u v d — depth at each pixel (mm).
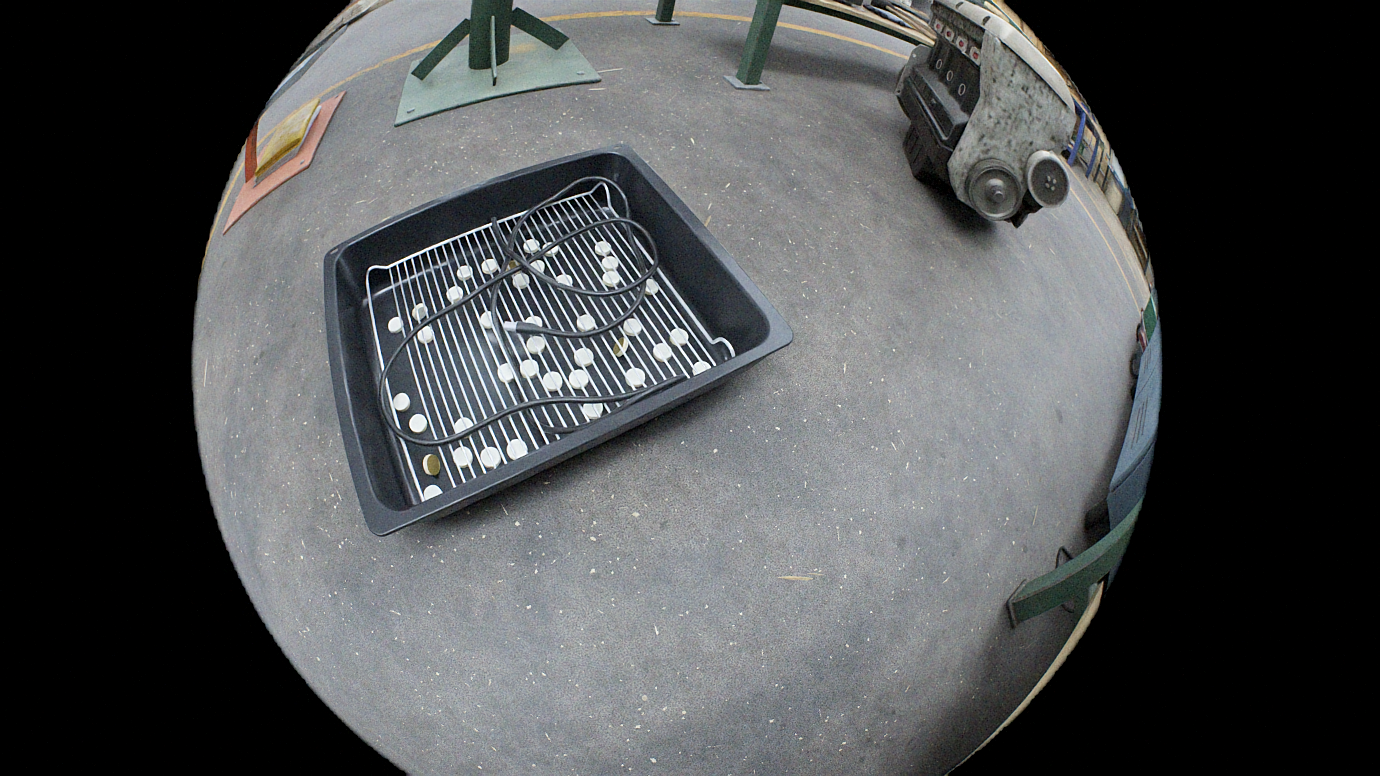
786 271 670
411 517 327
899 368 615
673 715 351
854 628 420
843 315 646
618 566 428
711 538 457
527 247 606
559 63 937
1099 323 896
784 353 592
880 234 771
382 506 324
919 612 434
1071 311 852
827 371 589
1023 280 837
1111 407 713
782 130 910
